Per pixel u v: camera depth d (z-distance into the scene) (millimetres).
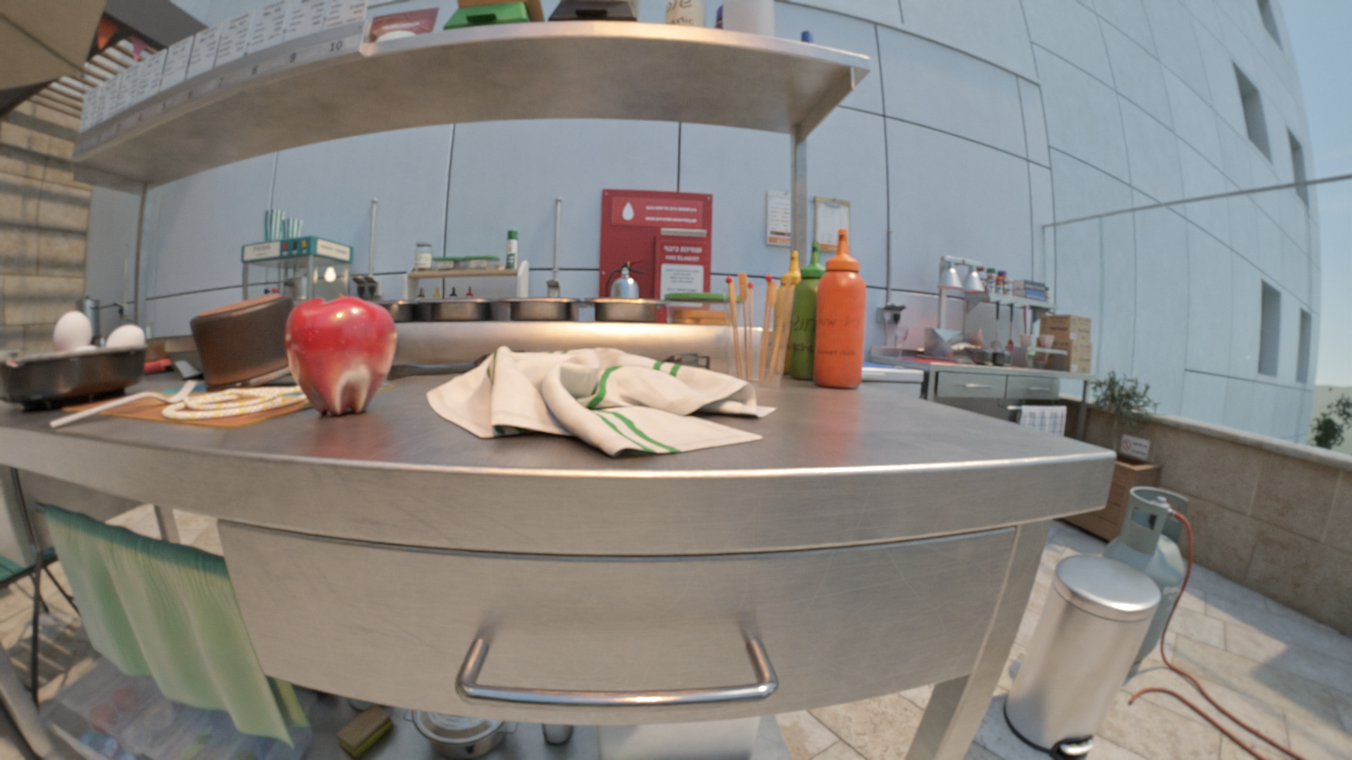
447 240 2327
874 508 198
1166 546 830
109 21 825
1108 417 2033
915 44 2346
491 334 530
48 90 1030
